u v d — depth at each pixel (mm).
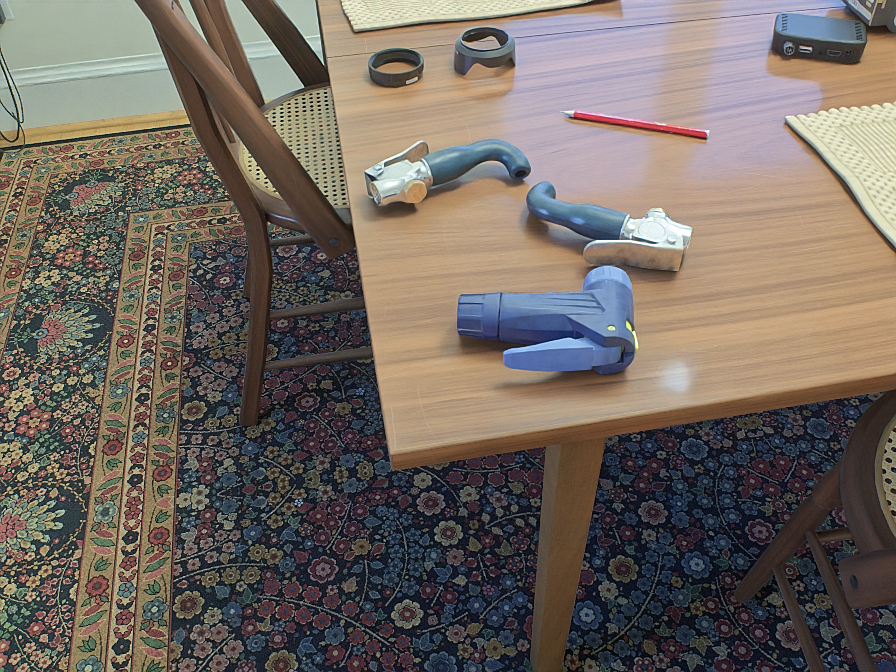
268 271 1326
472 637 1253
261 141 1110
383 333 663
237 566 1345
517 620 1270
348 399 1585
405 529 1386
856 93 903
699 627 1254
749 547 1345
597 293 631
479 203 778
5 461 1500
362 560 1348
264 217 1257
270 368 1465
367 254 731
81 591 1318
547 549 954
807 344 644
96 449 1515
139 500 1437
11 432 1546
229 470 1477
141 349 1690
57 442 1528
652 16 1041
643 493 1423
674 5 1062
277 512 1414
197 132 1123
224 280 1832
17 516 1418
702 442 1495
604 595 1295
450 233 748
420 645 1246
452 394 617
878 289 685
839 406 1545
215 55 1055
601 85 924
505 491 1433
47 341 1711
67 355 1682
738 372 625
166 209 2018
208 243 1922
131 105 2282
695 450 1483
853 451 922
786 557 1145
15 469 1487
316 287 1809
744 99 898
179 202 2036
